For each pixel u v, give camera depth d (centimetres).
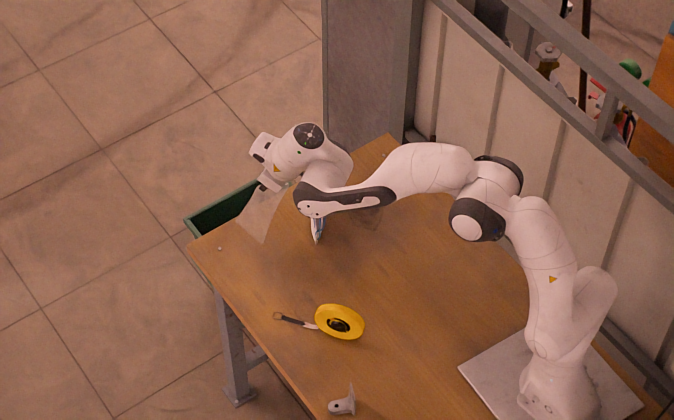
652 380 289.9
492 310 292.2
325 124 385.7
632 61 286.6
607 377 279.6
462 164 239.2
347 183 317.6
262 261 301.8
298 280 298.1
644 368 290.3
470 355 284.3
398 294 295.3
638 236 270.2
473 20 282.4
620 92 242.8
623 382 278.8
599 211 278.7
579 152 273.6
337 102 369.0
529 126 286.5
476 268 300.1
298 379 280.5
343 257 302.4
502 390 277.5
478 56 290.8
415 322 290.2
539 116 280.5
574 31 251.5
